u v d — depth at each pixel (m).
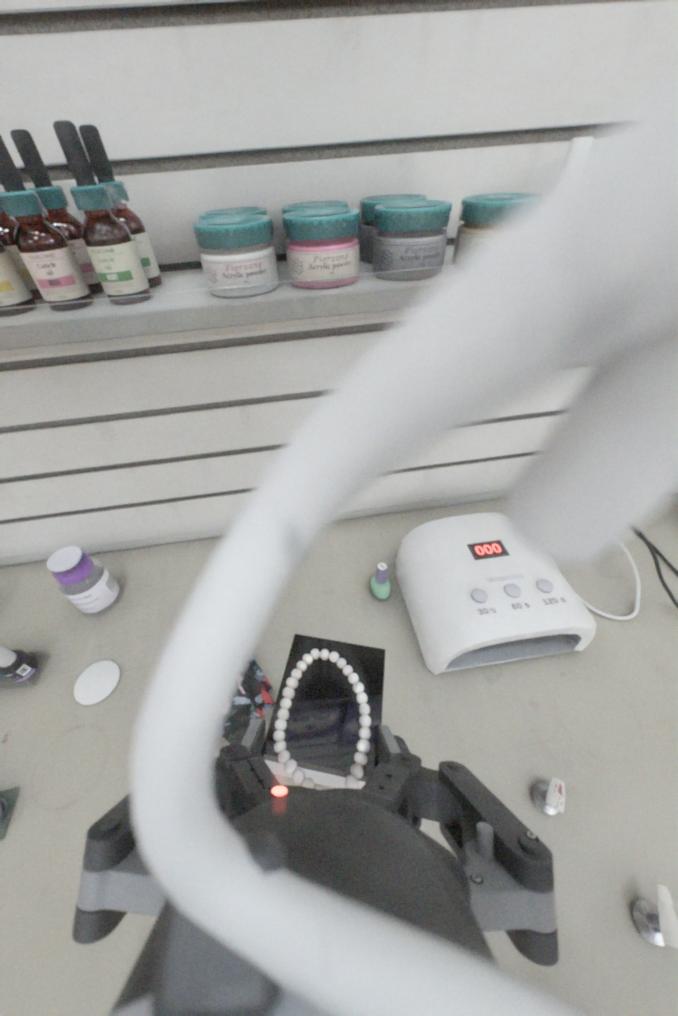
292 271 0.288
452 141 0.338
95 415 0.464
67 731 0.437
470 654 0.468
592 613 0.507
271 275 0.282
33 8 0.253
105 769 0.407
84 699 0.458
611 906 0.316
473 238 0.284
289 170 0.328
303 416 0.505
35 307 0.296
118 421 0.474
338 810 0.079
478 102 0.314
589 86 0.316
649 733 0.404
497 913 0.099
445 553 0.483
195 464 0.537
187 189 0.328
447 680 0.455
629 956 0.296
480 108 0.316
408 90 0.303
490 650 0.470
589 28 0.293
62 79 0.276
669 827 0.349
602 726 0.411
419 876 0.067
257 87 0.291
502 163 0.344
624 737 0.402
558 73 0.308
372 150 0.335
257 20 0.276
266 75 0.288
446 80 0.302
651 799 0.364
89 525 0.593
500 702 0.434
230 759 0.151
